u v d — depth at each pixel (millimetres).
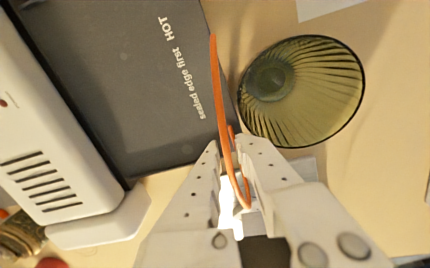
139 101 209
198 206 75
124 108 214
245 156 99
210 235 58
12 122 185
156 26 177
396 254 317
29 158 201
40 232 326
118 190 240
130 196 259
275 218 64
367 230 302
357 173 261
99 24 181
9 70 166
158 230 69
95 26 182
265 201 73
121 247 377
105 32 183
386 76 209
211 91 197
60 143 192
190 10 169
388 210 282
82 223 239
